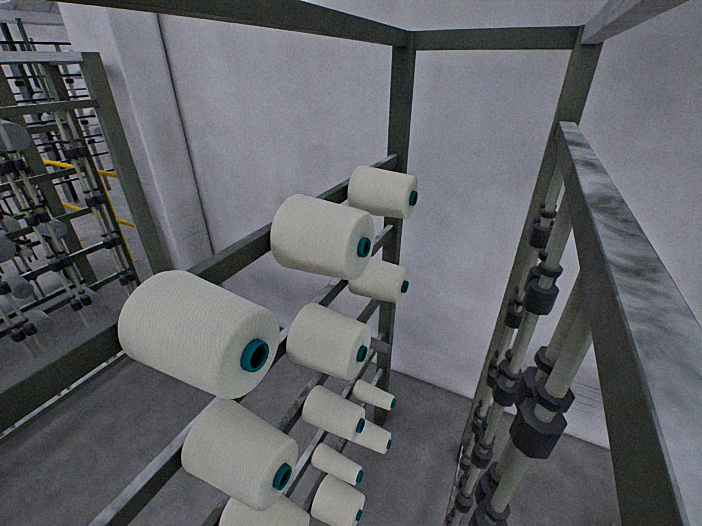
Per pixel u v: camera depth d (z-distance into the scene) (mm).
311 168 1836
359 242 582
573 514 1520
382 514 1535
